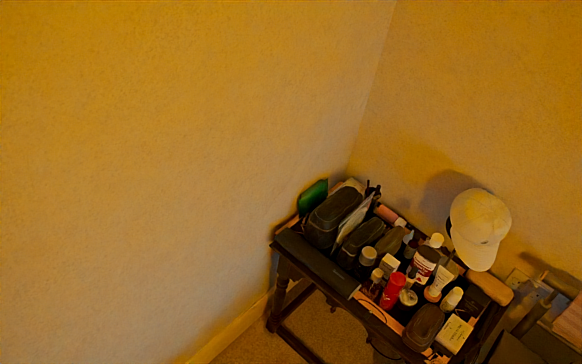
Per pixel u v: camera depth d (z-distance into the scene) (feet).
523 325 5.532
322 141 5.741
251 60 3.862
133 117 3.250
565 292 4.969
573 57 4.296
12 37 2.357
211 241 5.058
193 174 4.140
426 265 5.486
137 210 3.841
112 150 3.275
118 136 3.245
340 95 5.414
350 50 5.003
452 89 5.216
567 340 5.324
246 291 6.619
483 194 5.100
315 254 5.704
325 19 4.331
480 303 5.421
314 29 4.288
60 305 3.783
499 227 4.891
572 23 4.177
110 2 2.647
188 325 5.809
